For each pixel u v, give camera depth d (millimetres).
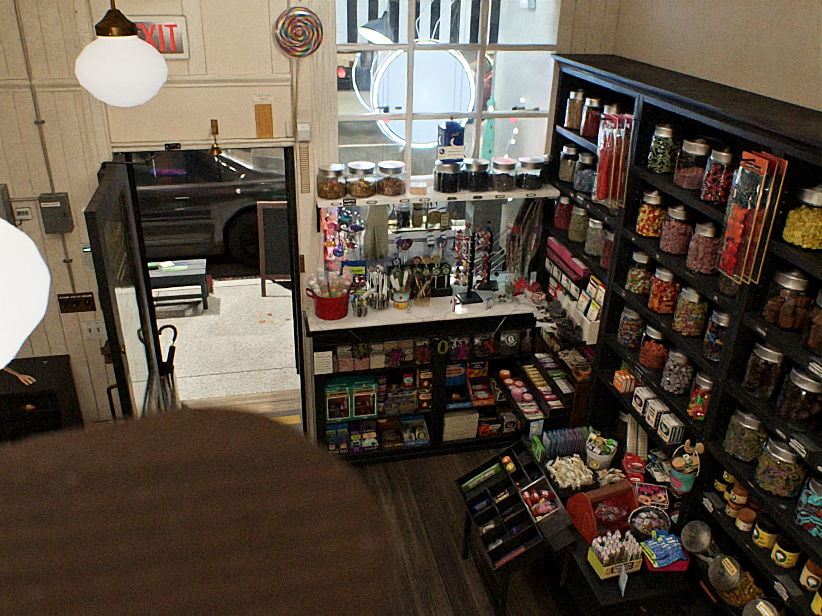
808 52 2575
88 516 222
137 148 3611
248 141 3724
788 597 2450
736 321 2622
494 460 3635
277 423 262
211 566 214
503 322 4314
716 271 2901
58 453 240
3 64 3296
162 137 3654
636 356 3454
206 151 7051
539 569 3640
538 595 3646
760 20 2802
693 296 2940
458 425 4636
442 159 3858
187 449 248
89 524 220
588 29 3863
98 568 209
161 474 238
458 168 3894
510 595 3643
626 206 3345
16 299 766
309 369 4429
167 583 208
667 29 3428
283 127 3773
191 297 6399
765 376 2571
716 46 3082
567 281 4089
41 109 3422
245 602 206
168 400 4650
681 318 3023
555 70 3925
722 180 2712
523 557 3115
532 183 4018
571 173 4007
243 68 3594
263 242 6620
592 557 3066
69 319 3930
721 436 2857
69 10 3243
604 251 3633
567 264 4054
